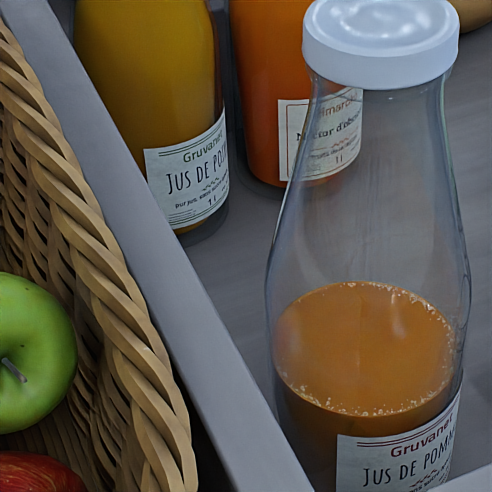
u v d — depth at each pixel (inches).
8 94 17.20
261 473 13.85
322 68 13.43
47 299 15.34
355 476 17.40
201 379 14.79
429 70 13.20
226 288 24.35
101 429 16.86
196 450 15.36
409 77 13.12
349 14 13.79
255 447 14.10
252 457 14.00
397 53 12.93
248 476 13.82
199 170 24.12
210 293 24.24
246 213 26.49
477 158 27.89
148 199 17.04
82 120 18.22
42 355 15.06
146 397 13.75
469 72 31.25
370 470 17.26
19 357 15.16
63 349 15.18
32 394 15.04
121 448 16.25
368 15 13.69
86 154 17.68
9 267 20.67
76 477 15.81
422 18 13.61
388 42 13.18
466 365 22.18
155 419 13.66
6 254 20.72
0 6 20.23
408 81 13.15
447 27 13.34
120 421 15.95
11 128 18.25
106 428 16.79
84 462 18.16
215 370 14.90
